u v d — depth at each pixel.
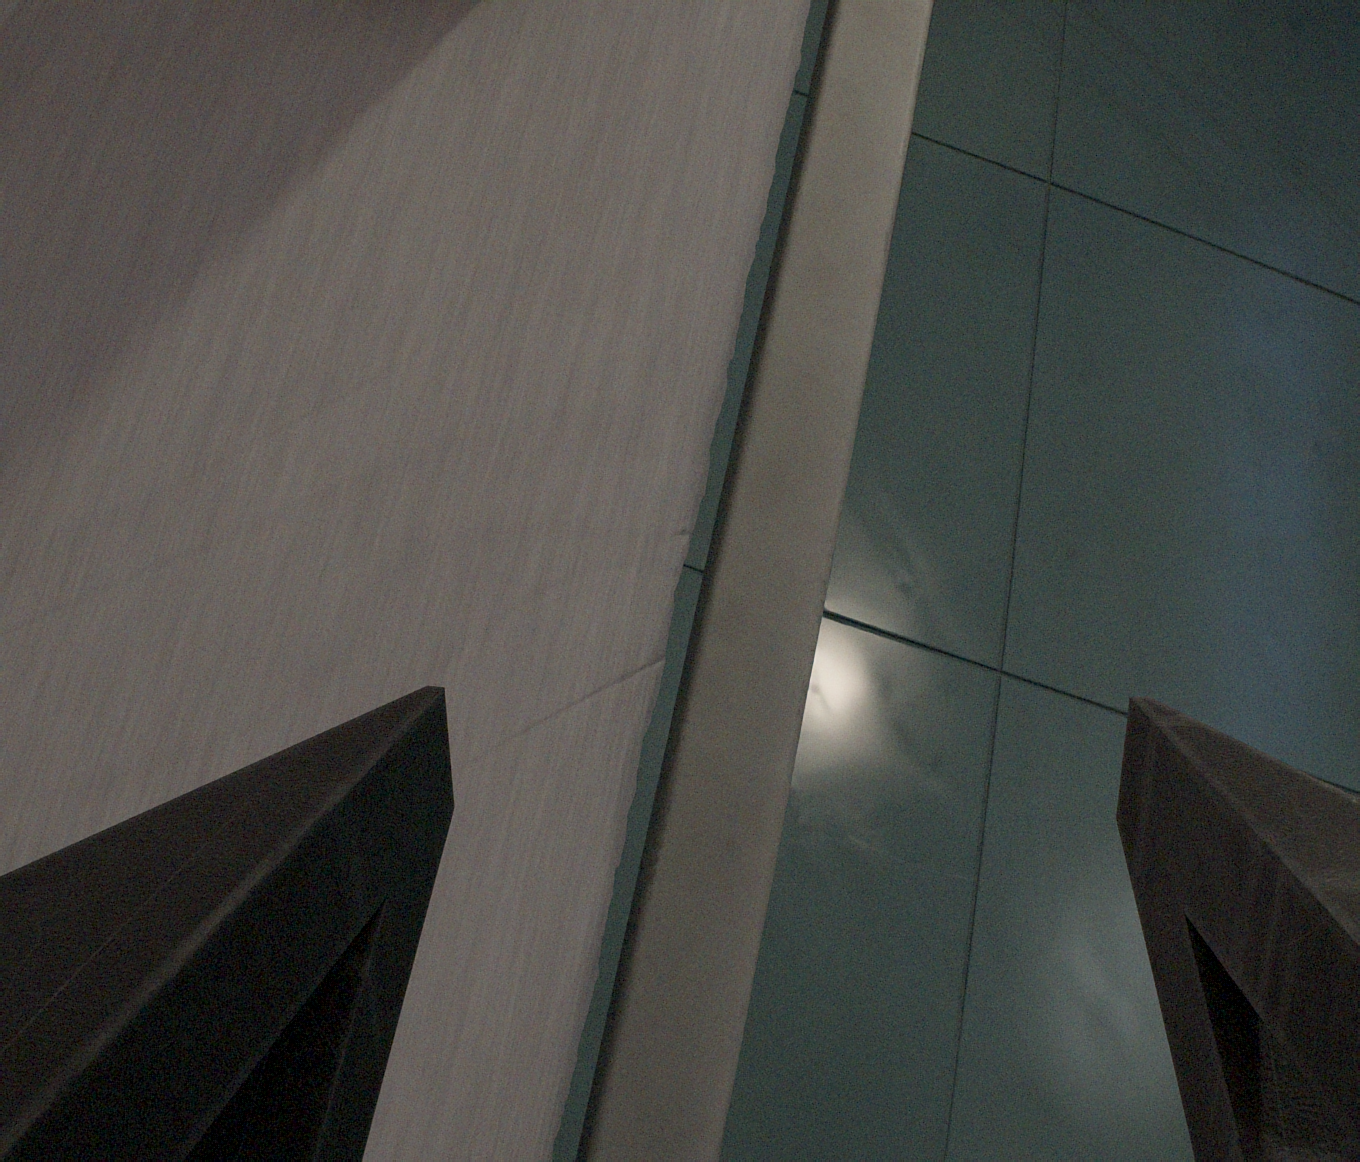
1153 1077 0.926
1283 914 0.107
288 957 0.111
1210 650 1.027
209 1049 0.099
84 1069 0.083
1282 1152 0.115
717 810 0.420
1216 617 1.036
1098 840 0.971
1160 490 1.062
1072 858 0.964
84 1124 0.083
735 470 0.456
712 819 0.419
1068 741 0.990
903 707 0.980
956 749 0.977
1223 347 1.111
